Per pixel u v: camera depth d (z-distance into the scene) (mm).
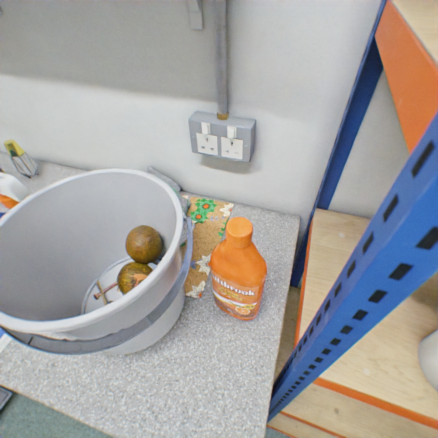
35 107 745
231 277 407
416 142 158
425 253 160
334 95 477
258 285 410
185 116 609
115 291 555
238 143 563
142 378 449
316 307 485
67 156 859
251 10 428
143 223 538
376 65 423
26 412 1142
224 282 430
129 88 603
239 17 439
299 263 863
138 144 719
